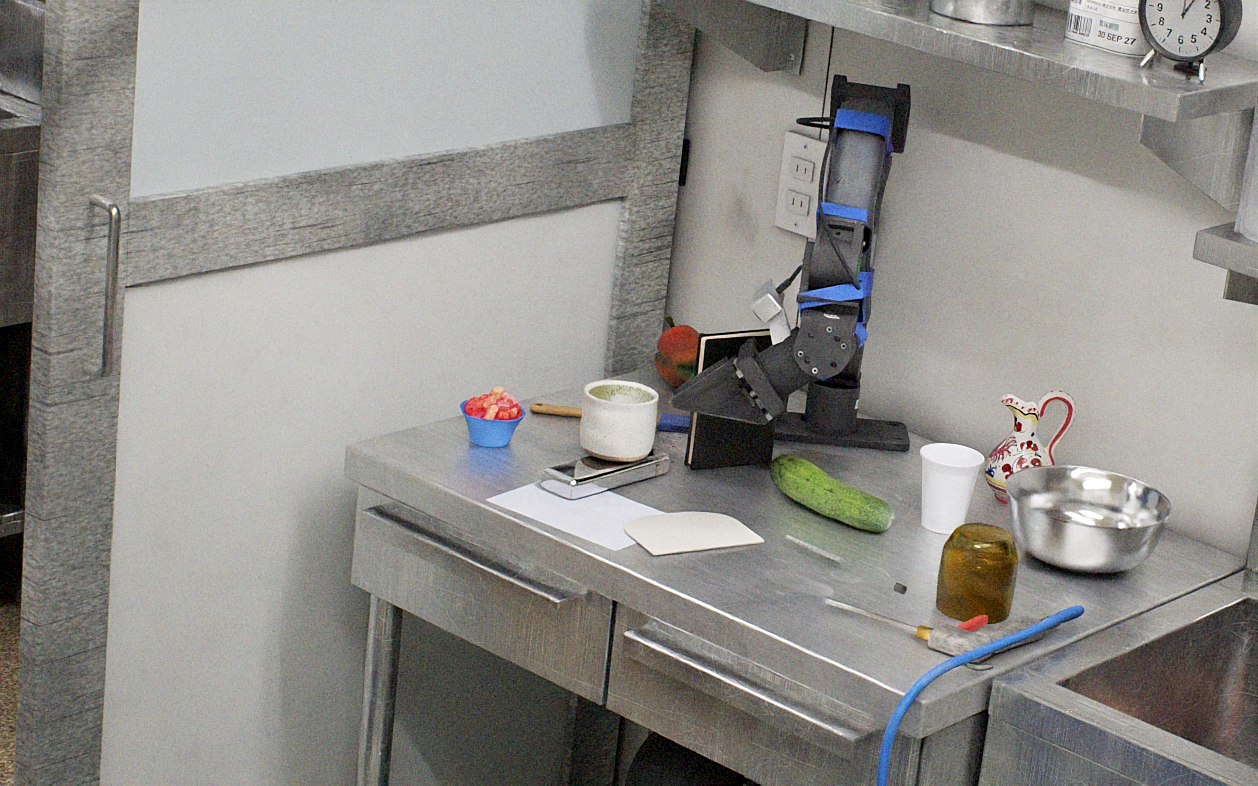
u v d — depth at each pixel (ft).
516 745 12.102
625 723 12.606
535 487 10.211
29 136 14.005
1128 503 10.350
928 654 9.239
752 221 11.679
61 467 9.702
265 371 10.366
